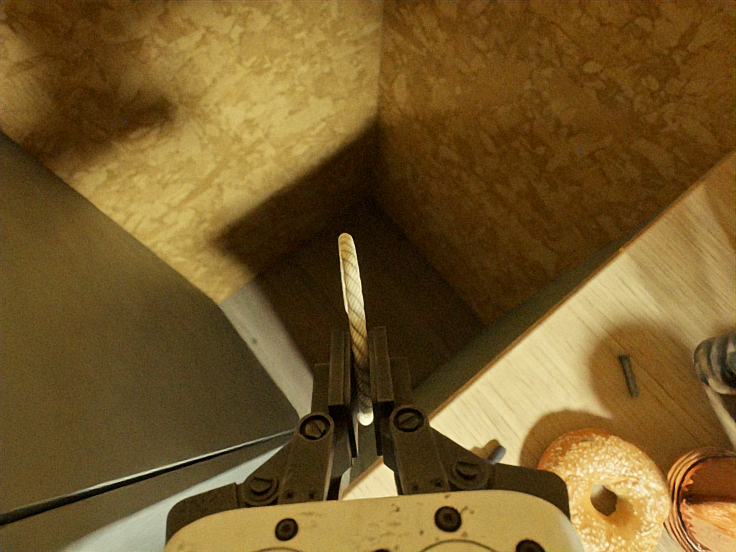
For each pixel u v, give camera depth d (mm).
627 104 486
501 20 552
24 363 222
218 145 726
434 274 1282
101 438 237
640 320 355
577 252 716
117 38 483
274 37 626
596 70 490
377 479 319
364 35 750
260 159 833
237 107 686
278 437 695
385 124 979
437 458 129
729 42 376
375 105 955
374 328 176
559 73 532
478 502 111
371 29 750
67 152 553
